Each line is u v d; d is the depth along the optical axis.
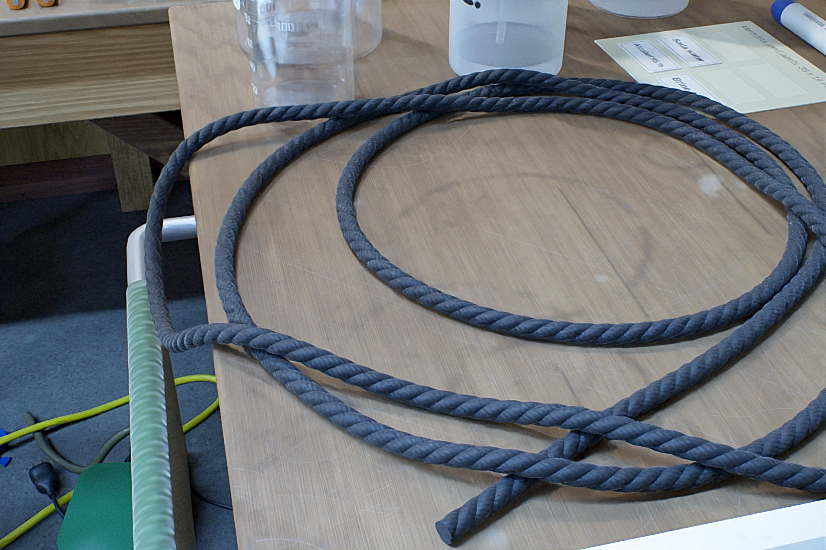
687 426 0.323
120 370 1.661
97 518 1.304
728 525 0.260
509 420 0.316
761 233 0.411
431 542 0.286
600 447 0.316
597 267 0.392
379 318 0.366
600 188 0.439
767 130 0.466
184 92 0.511
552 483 0.304
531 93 0.511
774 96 0.508
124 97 0.640
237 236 0.408
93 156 2.145
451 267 0.392
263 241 0.405
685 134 0.468
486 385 0.338
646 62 0.538
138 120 0.885
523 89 0.505
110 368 1.665
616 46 0.556
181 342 0.363
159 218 0.446
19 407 1.591
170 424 0.426
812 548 0.257
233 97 0.507
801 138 0.475
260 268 0.391
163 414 0.408
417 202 0.429
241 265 0.392
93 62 0.622
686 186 0.440
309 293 0.378
